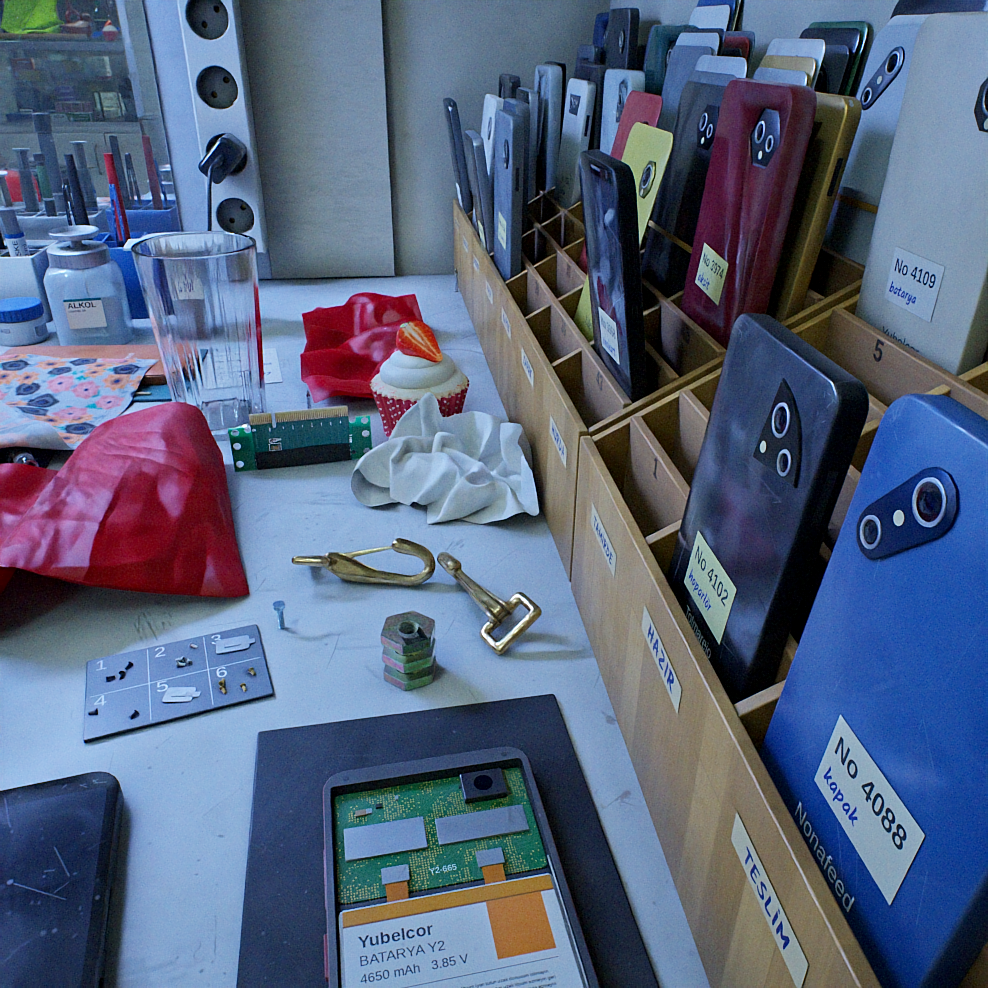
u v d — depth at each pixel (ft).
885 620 0.589
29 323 2.439
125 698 1.163
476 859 0.925
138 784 1.040
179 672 1.211
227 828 0.984
